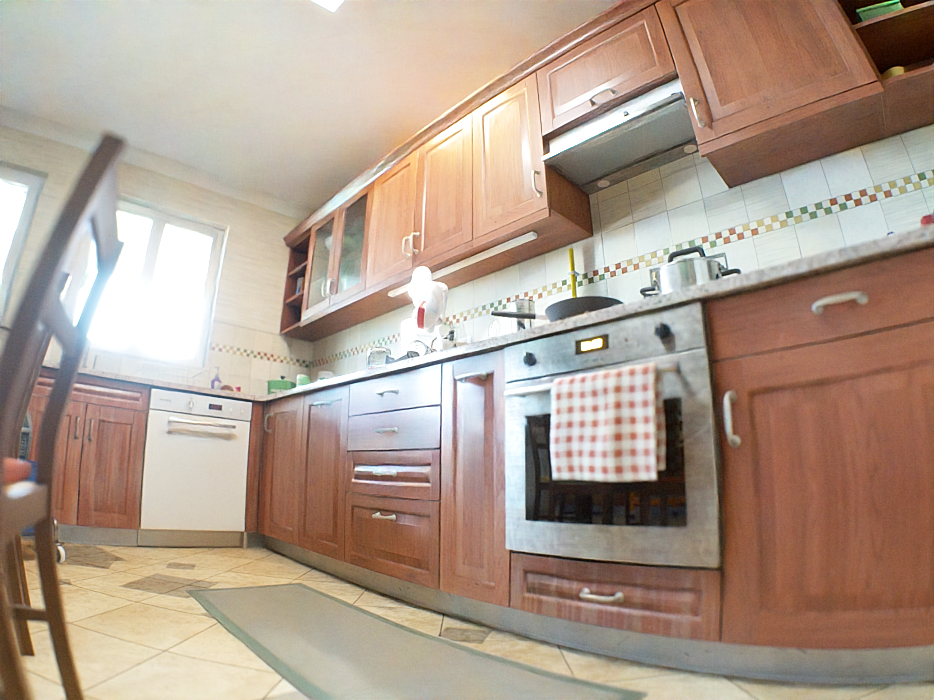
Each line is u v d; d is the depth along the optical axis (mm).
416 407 1737
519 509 1296
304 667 991
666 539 985
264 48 2182
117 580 1473
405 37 2181
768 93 1215
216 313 3212
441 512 1543
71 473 1946
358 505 1892
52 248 465
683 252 1518
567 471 1133
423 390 1723
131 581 1501
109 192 595
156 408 2315
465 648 1184
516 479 1325
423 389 1724
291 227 3758
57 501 1868
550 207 1809
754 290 967
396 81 2489
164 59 2147
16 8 1519
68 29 1779
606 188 1995
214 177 3268
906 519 654
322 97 2586
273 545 2568
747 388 944
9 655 334
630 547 1042
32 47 1807
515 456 1344
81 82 2170
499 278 2368
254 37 2101
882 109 1059
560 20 2056
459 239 2135
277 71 2354
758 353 943
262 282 3506
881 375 748
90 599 1194
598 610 1081
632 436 1037
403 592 1705
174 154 2982
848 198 1265
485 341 1504
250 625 1246
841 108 1102
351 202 2994
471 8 2007
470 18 2067
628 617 1021
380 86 2523
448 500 1531
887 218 1166
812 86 1108
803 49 1130
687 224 1696
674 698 806
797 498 821
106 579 1453
